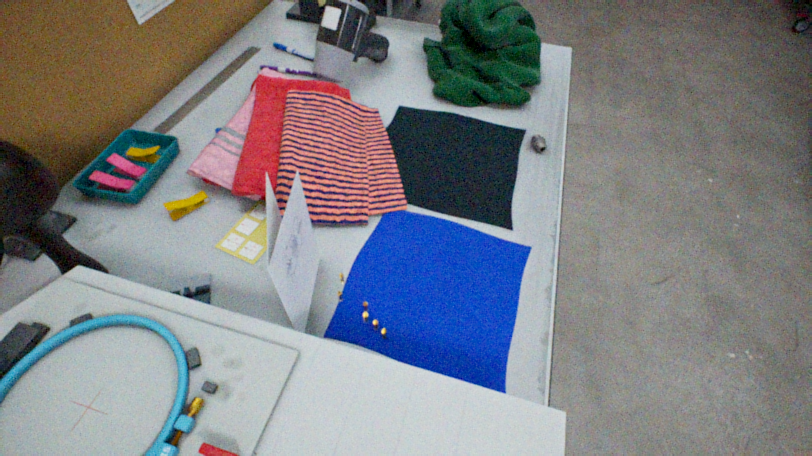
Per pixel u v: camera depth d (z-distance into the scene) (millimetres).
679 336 1441
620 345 1415
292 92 718
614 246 1679
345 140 706
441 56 888
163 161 679
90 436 351
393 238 614
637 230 1734
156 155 707
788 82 2474
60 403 367
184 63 855
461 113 812
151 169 654
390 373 396
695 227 1751
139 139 723
